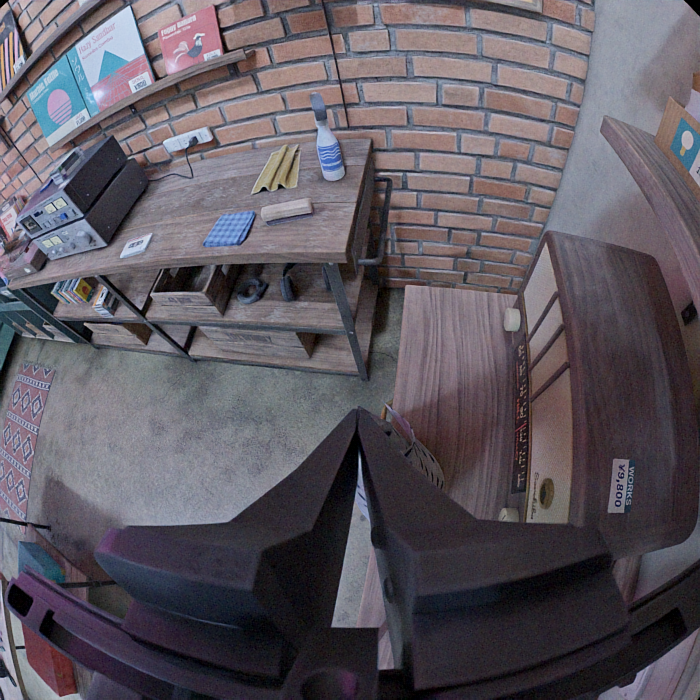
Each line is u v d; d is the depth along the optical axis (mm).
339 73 626
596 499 196
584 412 229
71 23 281
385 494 64
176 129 804
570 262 289
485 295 543
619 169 443
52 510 1254
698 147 107
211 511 1186
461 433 456
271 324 1014
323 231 660
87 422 1456
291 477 72
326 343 1319
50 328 1510
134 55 490
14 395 1684
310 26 498
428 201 997
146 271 1224
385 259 1307
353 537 1082
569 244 299
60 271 846
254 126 804
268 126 804
